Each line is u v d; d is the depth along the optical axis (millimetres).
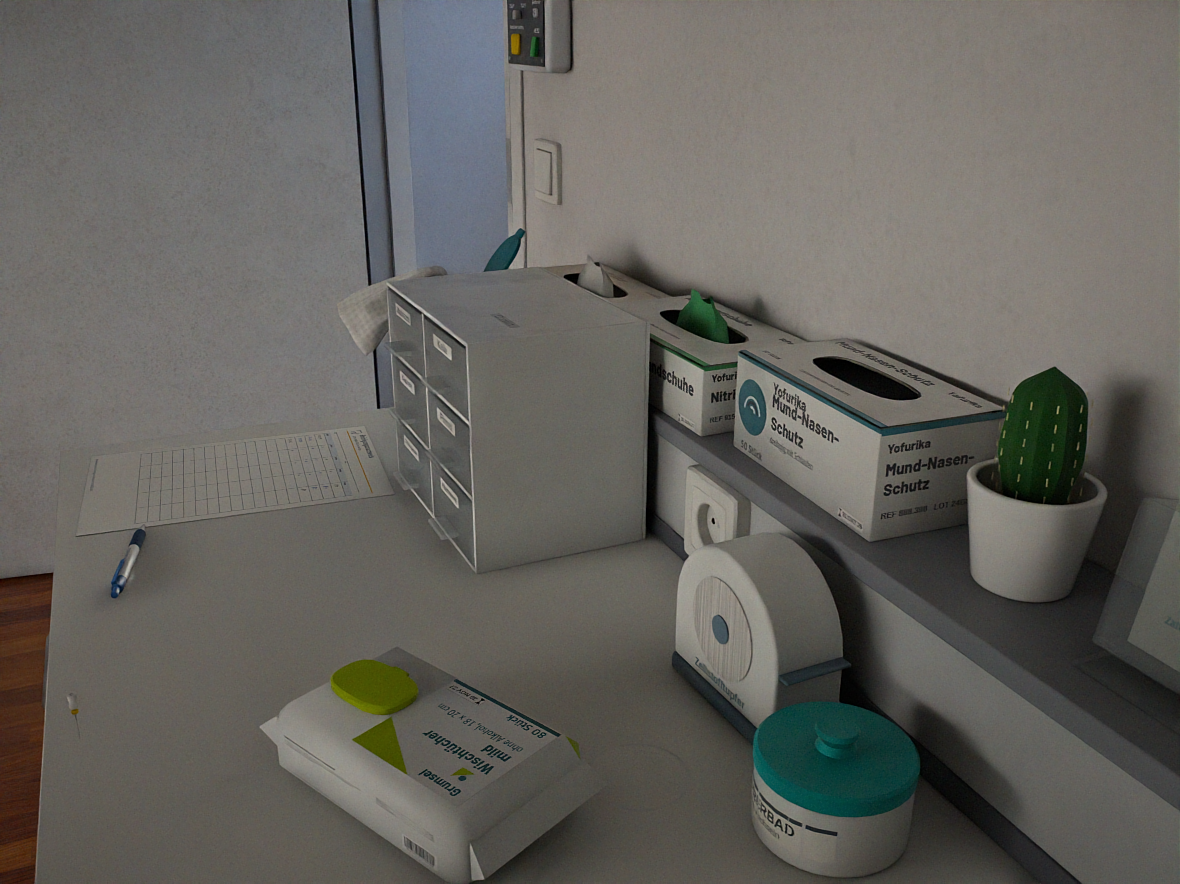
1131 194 647
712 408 916
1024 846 614
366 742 641
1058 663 596
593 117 1339
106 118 2323
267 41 2360
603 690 783
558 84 1425
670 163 1172
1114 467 687
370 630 860
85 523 1041
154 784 687
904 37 808
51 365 2462
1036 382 634
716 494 868
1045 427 626
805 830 604
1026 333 739
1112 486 690
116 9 2259
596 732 737
